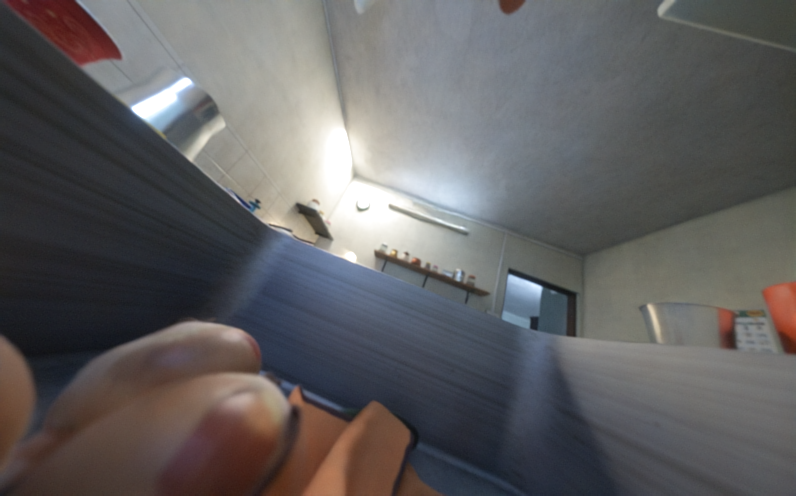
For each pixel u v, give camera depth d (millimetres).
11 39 94
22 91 100
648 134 1277
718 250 1450
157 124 297
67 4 179
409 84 1520
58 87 109
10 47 95
